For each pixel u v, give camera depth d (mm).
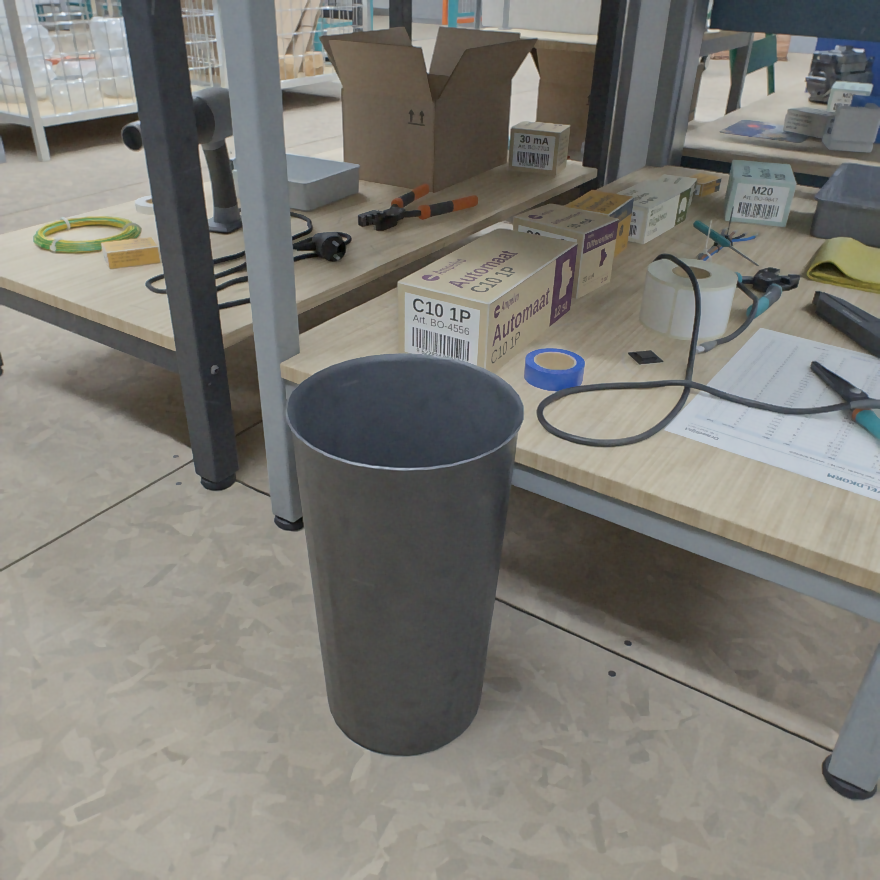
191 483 1028
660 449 708
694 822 644
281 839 623
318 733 707
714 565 916
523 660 786
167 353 952
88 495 1000
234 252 1187
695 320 864
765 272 1064
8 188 2199
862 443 725
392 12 1813
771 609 857
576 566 908
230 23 679
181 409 1189
